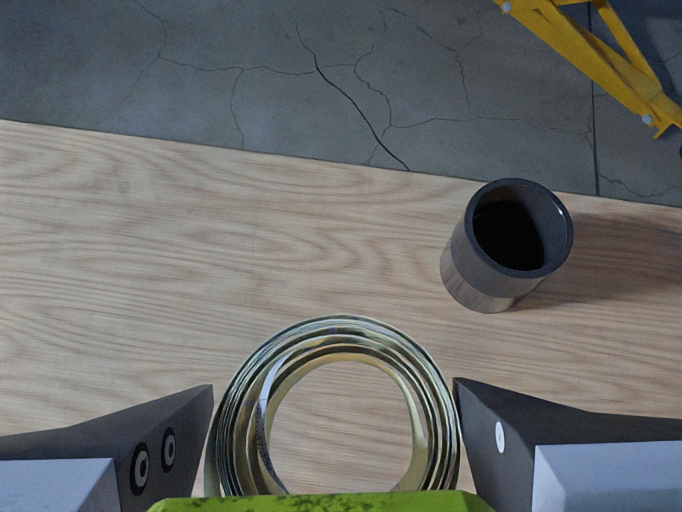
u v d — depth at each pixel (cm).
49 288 28.2
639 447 8.1
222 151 31.4
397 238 29.9
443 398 13.6
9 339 27.2
